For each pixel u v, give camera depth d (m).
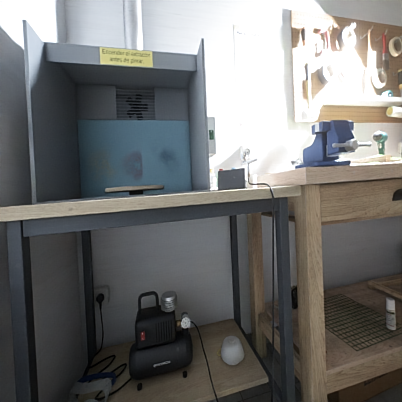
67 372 0.929
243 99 1.318
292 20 1.374
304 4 1.421
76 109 0.974
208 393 0.805
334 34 1.454
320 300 0.775
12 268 0.538
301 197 0.779
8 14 0.654
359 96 1.385
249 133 1.329
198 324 1.256
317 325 0.772
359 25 1.505
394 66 1.585
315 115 1.328
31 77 0.629
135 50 0.784
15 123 0.663
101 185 1.002
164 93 1.070
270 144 1.364
